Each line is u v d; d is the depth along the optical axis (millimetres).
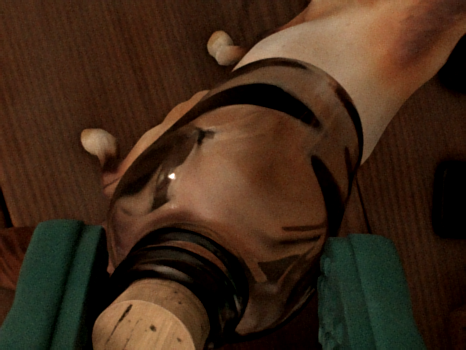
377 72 252
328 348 126
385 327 114
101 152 308
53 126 328
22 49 321
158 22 350
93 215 337
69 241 128
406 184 420
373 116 253
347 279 125
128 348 116
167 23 352
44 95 326
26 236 254
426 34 252
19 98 321
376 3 260
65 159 331
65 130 331
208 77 363
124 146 344
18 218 321
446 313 436
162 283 120
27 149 323
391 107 261
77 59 333
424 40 253
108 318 115
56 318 112
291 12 384
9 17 318
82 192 335
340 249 132
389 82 255
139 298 114
